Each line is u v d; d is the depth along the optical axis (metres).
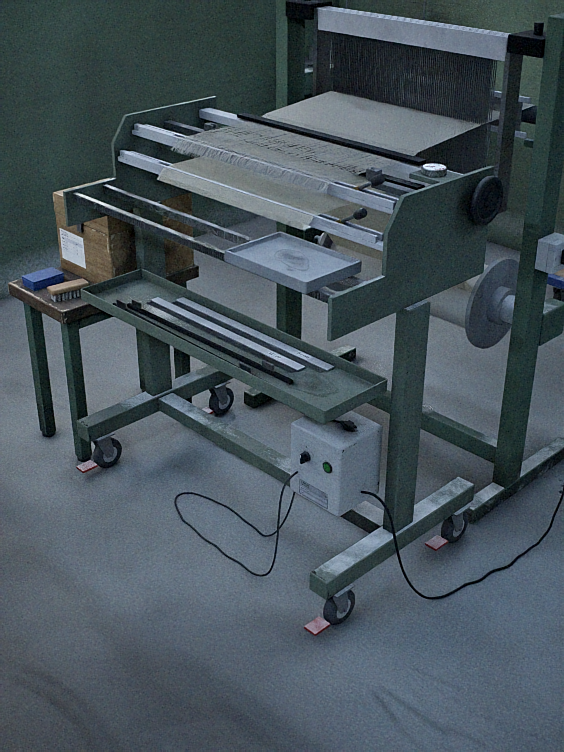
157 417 3.438
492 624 2.531
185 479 3.106
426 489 3.060
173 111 2.852
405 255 2.194
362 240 2.197
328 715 2.266
